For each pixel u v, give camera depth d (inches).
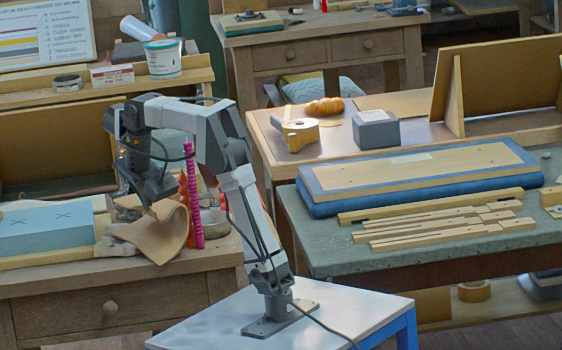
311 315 115.68
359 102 175.98
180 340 116.91
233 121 116.85
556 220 132.93
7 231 129.84
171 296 128.45
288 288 118.32
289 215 142.71
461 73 157.66
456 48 153.89
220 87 267.18
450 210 136.97
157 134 175.23
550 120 160.53
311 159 155.16
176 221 129.16
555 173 146.71
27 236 128.73
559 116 161.77
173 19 256.15
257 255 116.06
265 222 117.42
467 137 157.30
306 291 124.64
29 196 155.22
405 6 218.32
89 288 127.15
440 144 156.23
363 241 132.43
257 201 117.10
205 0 262.18
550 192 135.87
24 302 126.66
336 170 147.18
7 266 128.01
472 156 147.05
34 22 231.29
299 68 221.17
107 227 132.52
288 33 218.03
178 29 257.23
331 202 139.95
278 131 167.77
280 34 217.90
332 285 125.39
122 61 215.94
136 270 125.90
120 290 127.61
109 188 147.63
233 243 129.05
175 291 128.36
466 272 132.54
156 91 238.88
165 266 126.17
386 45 222.08
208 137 115.58
